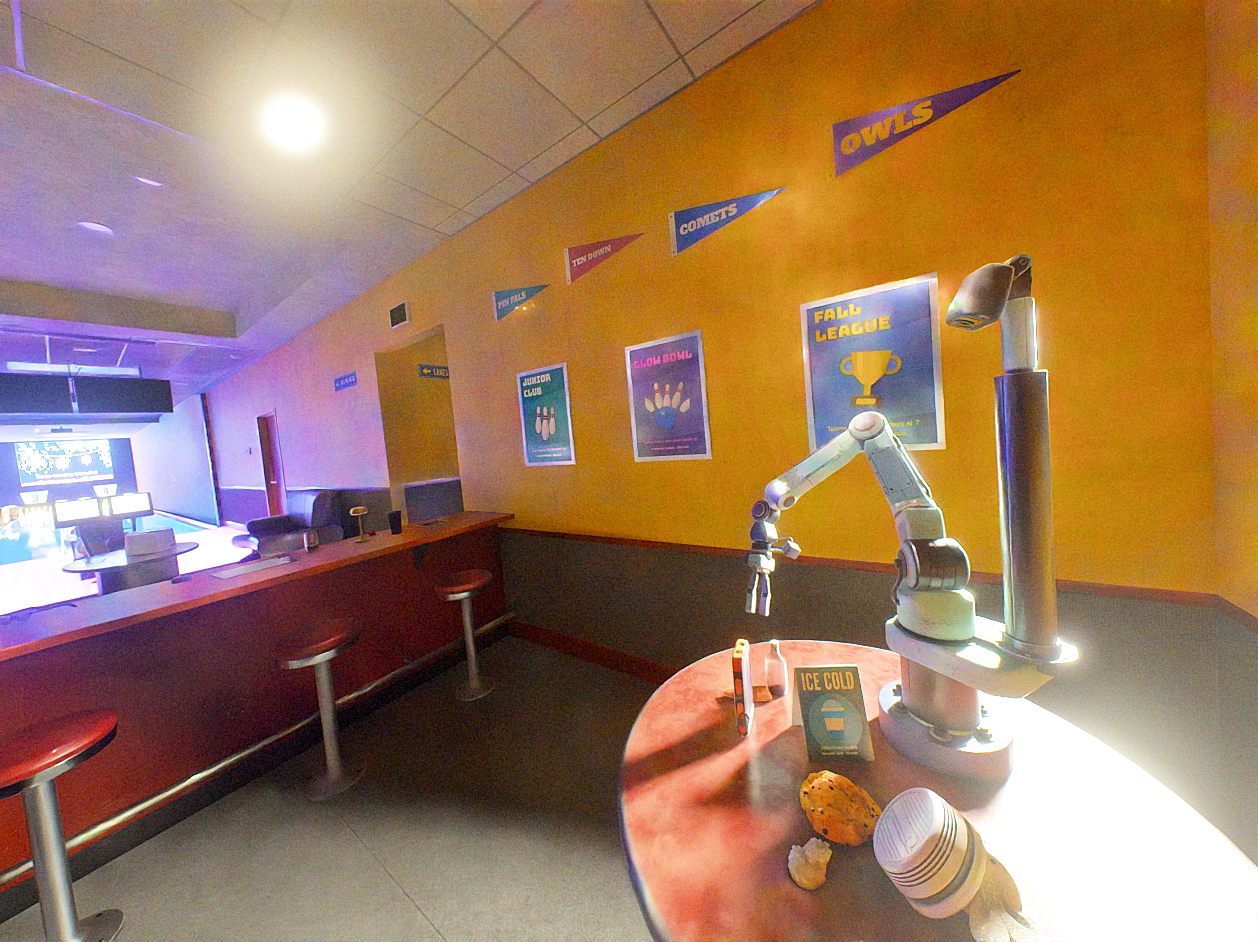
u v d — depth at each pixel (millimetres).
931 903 406
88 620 1604
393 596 2651
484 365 3253
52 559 6912
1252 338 1084
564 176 2606
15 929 1458
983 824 514
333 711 1995
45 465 16706
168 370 6784
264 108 1991
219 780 1955
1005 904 393
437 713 2450
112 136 2072
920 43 1550
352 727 2391
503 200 2910
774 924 431
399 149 2337
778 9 1735
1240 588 1171
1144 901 422
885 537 1765
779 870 482
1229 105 1116
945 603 610
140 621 1638
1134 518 1349
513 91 2020
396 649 2651
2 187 2816
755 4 1705
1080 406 1396
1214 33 1153
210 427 9040
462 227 3216
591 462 2696
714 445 2183
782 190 1872
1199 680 1301
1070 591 1447
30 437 15302
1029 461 533
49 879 1330
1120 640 1392
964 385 1567
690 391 2227
